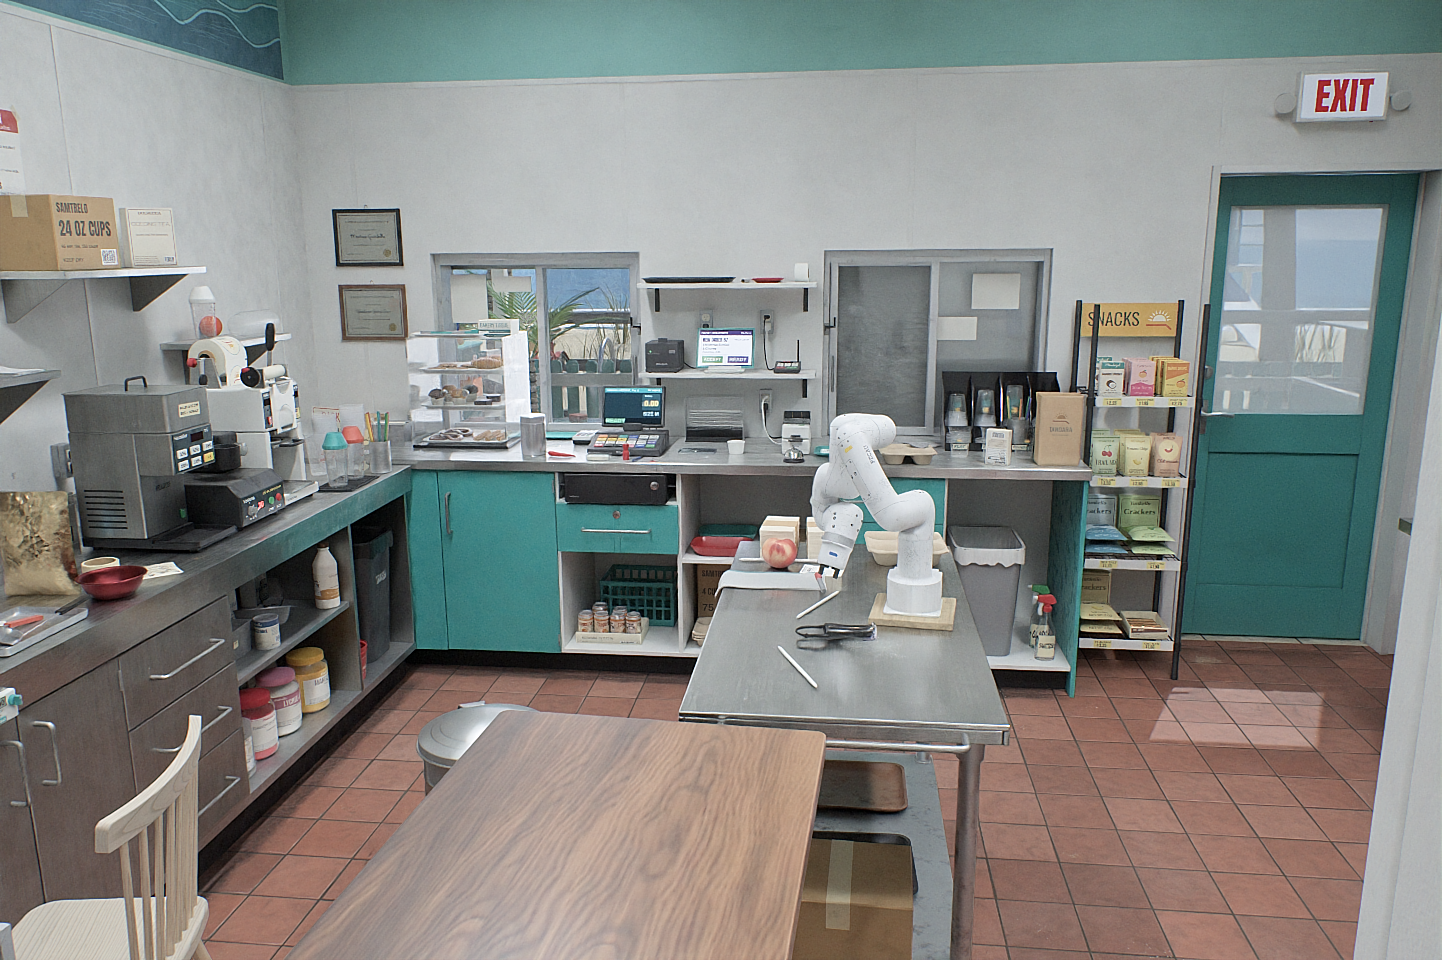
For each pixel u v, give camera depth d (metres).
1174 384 4.266
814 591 2.757
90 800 2.562
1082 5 4.328
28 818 2.367
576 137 4.681
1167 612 4.814
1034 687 4.404
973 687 2.153
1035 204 4.512
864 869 2.317
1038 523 4.784
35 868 2.391
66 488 3.444
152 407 3.061
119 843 1.838
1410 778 0.265
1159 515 4.726
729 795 1.724
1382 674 4.514
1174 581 4.780
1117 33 4.334
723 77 4.551
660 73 4.581
